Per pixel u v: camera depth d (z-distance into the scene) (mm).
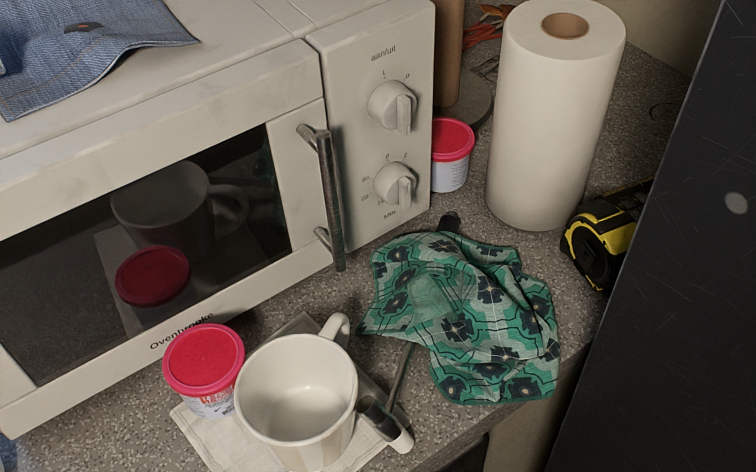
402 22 555
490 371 611
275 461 568
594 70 588
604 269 657
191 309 624
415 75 604
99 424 617
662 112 871
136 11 564
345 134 599
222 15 561
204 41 537
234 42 535
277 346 577
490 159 728
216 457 592
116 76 511
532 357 627
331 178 556
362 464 583
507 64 622
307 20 551
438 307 641
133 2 573
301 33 543
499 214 752
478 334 640
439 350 624
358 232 702
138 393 636
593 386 541
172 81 505
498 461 895
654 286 424
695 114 339
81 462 594
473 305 639
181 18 560
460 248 719
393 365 646
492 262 718
